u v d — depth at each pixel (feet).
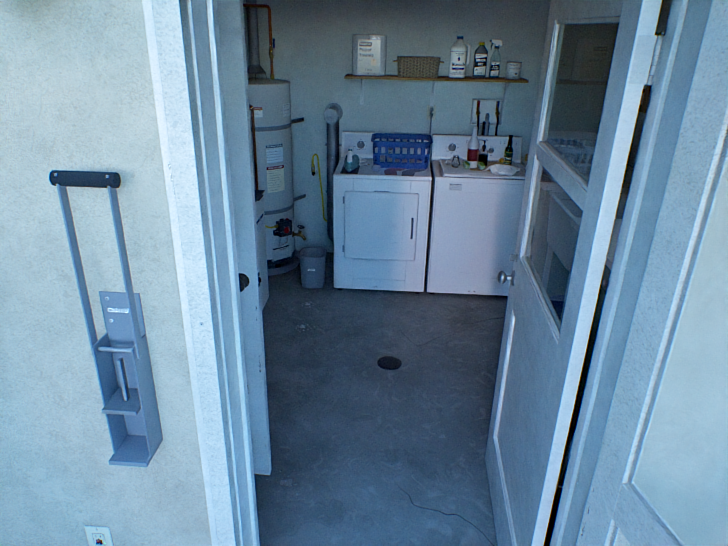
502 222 12.804
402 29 13.692
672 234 3.072
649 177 3.549
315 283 13.915
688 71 3.128
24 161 3.560
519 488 6.186
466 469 8.323
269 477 8.112
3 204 3.694
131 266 3.814
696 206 2.888
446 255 13.239
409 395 9.980
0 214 3.726
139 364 3.940
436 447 8.750
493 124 14.250
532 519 5.361
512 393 6.887
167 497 4.692
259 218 12.168
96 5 3.146
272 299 13.398
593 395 4.276
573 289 4.478
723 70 2.676
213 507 4.474
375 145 12.956
